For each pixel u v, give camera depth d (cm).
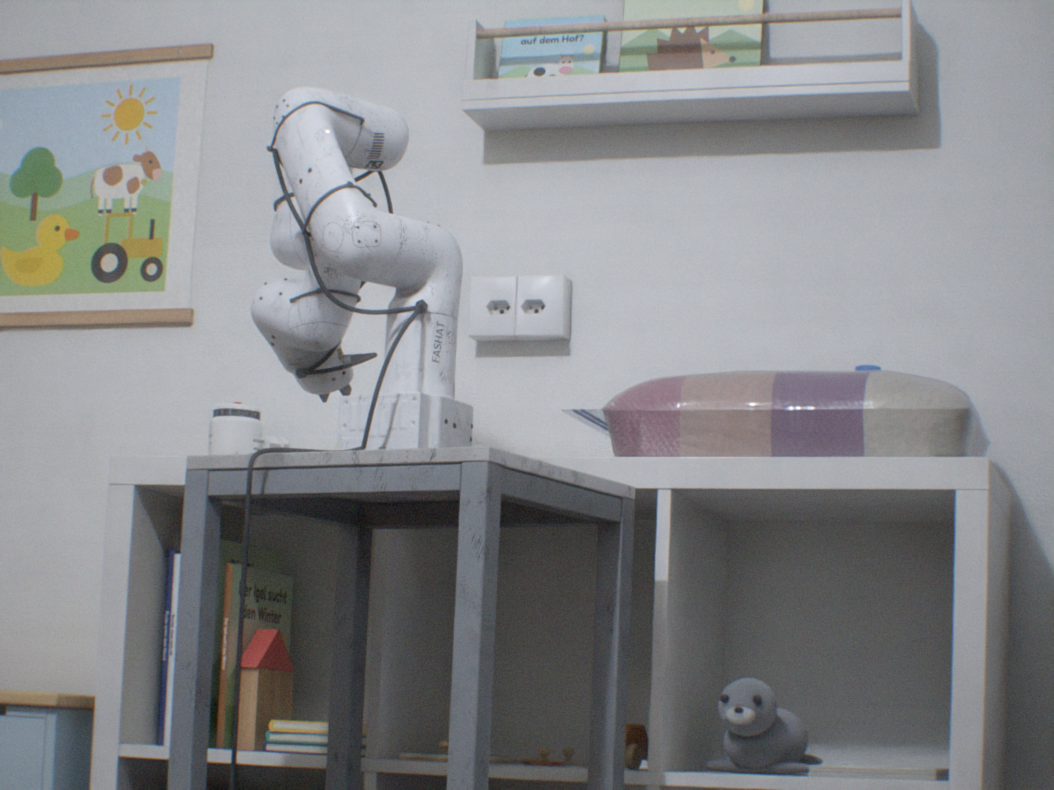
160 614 281.1
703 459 252.7
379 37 315.2
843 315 287.7
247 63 321.1
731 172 295.6
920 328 284.2
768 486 249.8
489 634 213.6
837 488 247.4
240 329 314.1
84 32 330.8
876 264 287.4
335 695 255.2
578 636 291.4
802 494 253.6
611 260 298.8
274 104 318.5
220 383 313.6
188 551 231.6
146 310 317.9
